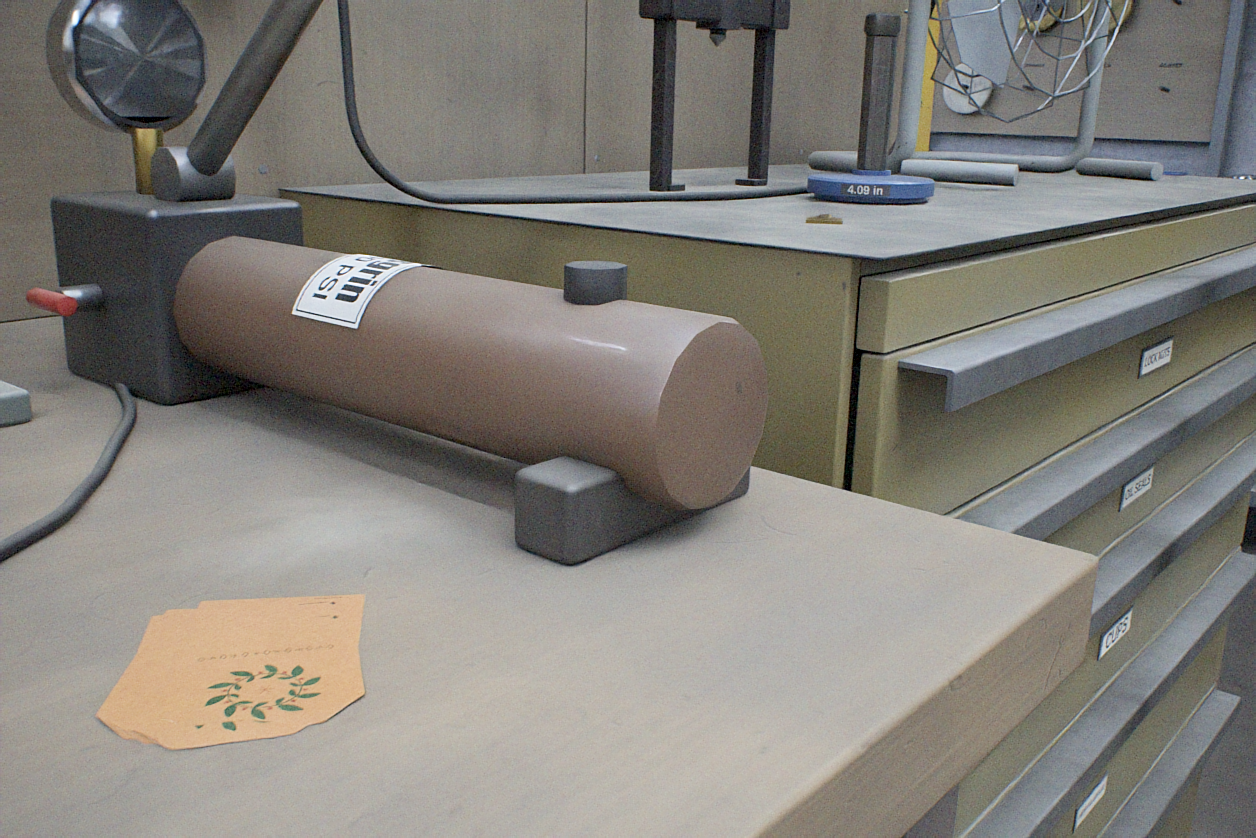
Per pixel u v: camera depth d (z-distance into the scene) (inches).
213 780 10.67
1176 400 42.50
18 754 11.01
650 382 15.30
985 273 28.06
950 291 26.74
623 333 16.02
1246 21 126.93
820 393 25.47
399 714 11.88
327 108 38.34
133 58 24.28
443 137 42.29
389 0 39.39
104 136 32.94
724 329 15.97
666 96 38.54
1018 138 145.63
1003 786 36.63
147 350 22.99
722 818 10.29
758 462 26.92
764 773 11.00
